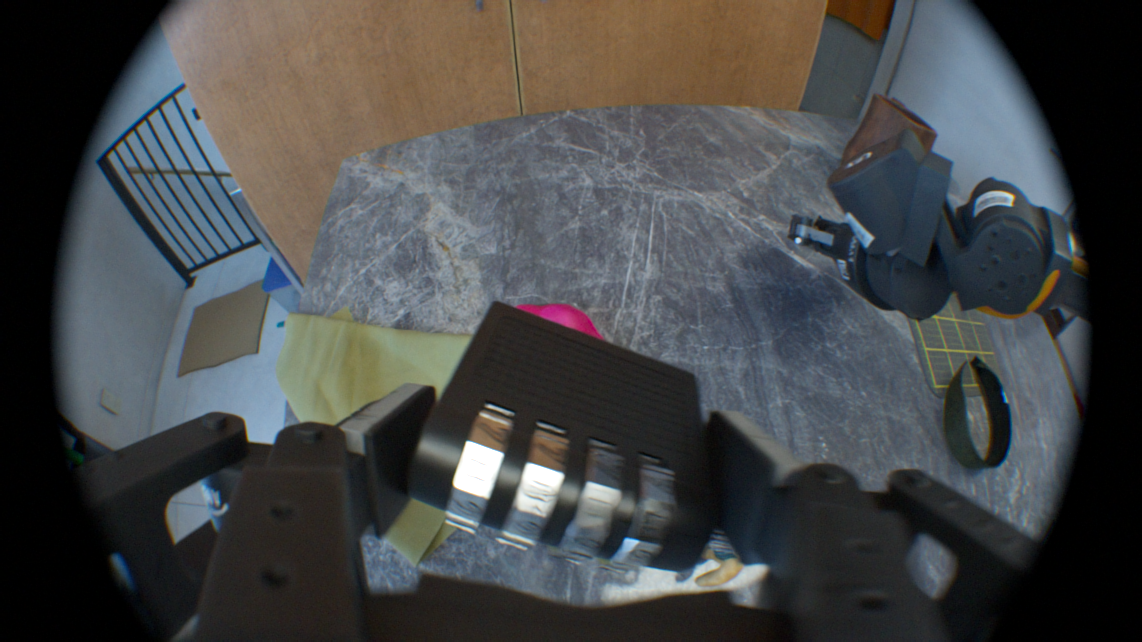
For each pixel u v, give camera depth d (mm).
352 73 539
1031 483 238
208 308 1403
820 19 542
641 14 556
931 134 309
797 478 56
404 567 271
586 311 392
